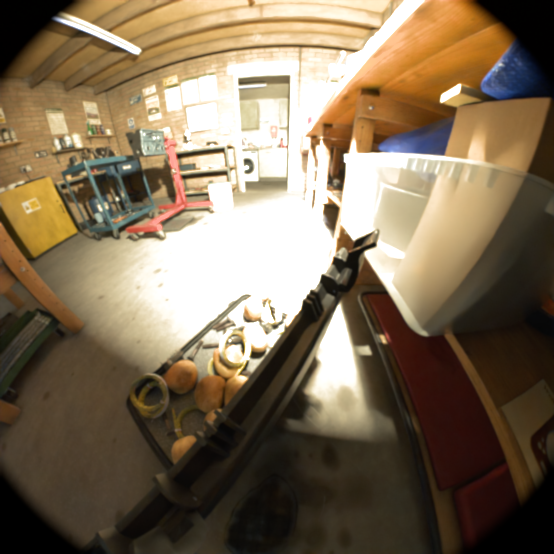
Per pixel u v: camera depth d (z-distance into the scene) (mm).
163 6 582
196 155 2624
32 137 930
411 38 124
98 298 758
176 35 958
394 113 379
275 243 1242
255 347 393
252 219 1694
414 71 212
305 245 1217
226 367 345
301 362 136
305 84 1845
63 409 313
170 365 357
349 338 606
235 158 2648
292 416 405
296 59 1608
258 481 276
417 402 325
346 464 297
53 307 461
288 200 2402
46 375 379
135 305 732
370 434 348
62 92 1026
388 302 620
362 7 680
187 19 832
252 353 440
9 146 685
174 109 2083
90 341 543
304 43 1312
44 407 290
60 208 1417
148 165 2706
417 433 277
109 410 359
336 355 553
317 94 1927
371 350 558
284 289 836
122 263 1056
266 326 482
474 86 167
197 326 653
